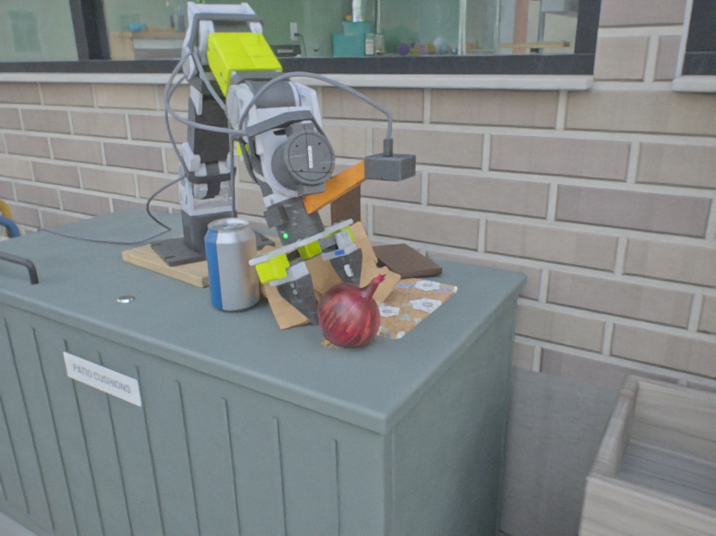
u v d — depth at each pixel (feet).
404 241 3.462
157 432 2.658
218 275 2.569
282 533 2.376
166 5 11.002
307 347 2.321
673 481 2.514
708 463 2.619
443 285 2.872
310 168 2.010
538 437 3.377
